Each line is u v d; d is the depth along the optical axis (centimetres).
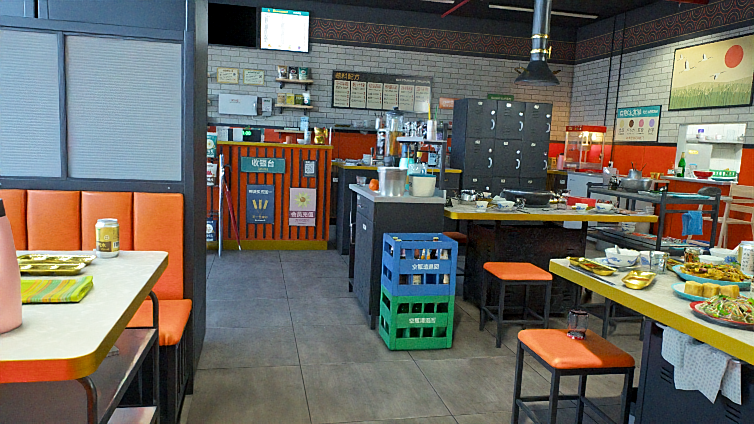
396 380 269.5
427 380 271.4
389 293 308.1
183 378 227.2
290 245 570.0
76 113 221.7
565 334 211.6
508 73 834.2
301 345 309.1
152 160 230.2
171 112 229.2
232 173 546.6
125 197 225.6
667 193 362.3
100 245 168.8
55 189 222.2
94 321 114.0
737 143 929.6
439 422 230.7
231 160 543.7
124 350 148.0
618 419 240.7
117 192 225.2
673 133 648.9
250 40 743.5
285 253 551.8
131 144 227.6
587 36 822.1
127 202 225.9
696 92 614.4
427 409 241.5
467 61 818.0
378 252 333.0
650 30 690.0
